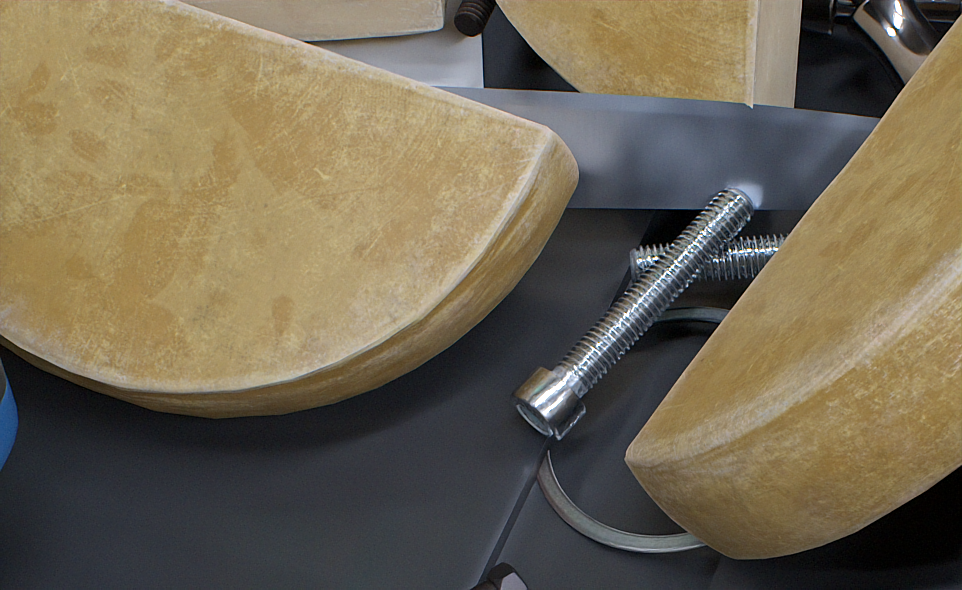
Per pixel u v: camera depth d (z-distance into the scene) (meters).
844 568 0.352
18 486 0.371
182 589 0.358
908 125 0.344
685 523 0.346
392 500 0.365
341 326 0.349
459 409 0.374
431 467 0.368
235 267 0.353
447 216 0.348
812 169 0.376
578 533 0.364
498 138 0.348
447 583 0.355
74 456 0.374
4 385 0.341
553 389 0.359
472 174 0.348
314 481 0.368
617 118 0.378
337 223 0.351
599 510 0.366
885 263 0.311
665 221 0.399
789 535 0.330
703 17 0.370
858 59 0.417
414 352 0.359
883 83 0.413
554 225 0.367
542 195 0.353
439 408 0.374
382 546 0.360
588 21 0.379
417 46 0.418
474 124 0.349
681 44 0.374
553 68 0.388
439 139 0.349
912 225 0.313
